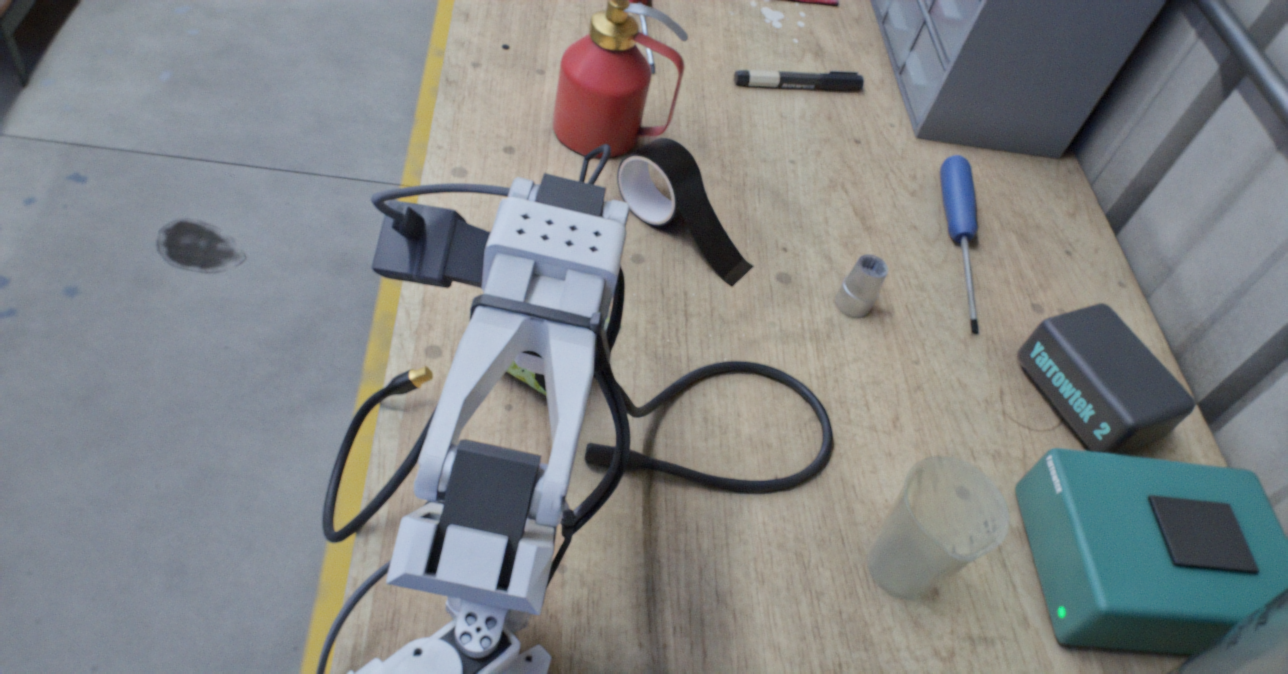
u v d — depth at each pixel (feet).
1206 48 2.640
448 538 1.001
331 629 1.599
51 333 5.332
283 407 5.330
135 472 4.911
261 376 5.430
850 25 3.427
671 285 2.412
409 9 7.997
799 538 2.011
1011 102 2.951
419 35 7.794
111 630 4.398
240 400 5.303
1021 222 2.880
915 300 2.561
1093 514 1.960
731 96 2.995
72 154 6.211
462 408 1.103
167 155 6.379
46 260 5.639
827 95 3.108
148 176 6.223
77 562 4.563
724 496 2.040
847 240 2.663
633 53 2.507
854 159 2.913
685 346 2.291
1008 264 2.739
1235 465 2.393
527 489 1.039
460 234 1.444
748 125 2.915
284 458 5.132
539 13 3.074
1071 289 2.724
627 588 1.859
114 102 6.593
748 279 2.483
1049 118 3.005
